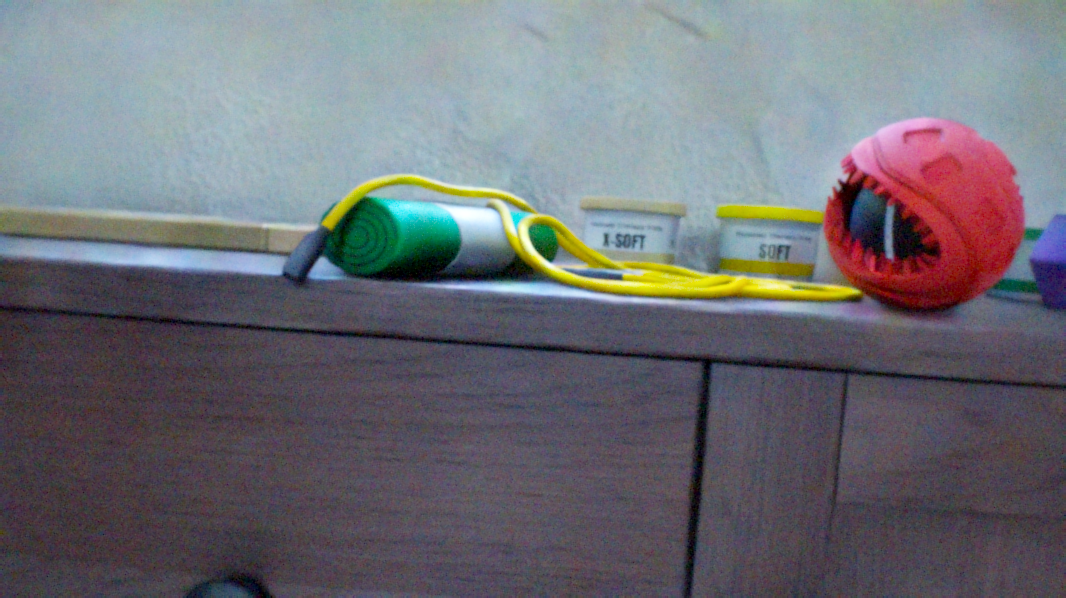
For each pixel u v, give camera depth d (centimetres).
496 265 44.4
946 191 39.1
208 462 38.8
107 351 38.6
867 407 37.9
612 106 76.7
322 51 77.0
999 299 64.9
